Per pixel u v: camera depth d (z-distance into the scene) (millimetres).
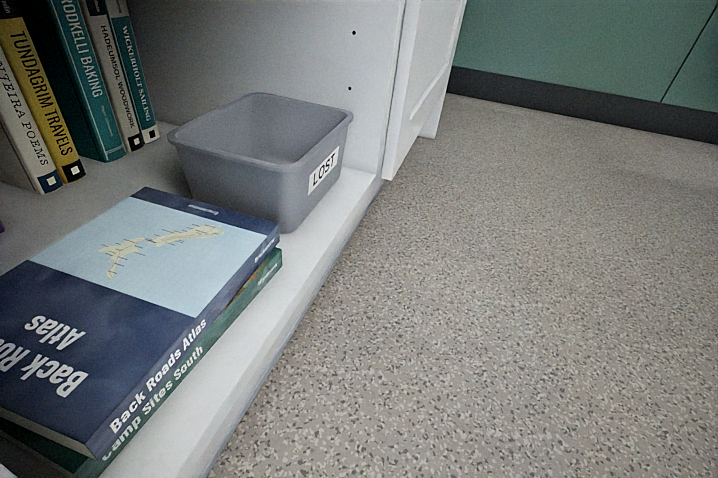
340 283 592
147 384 226
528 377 489
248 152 509
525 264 673
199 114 579
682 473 412
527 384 481
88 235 314
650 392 489
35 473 216
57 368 221
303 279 358
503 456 408
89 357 228
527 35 1285
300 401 435
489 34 1319
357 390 453
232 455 384
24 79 375
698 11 1115
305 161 356
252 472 374
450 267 647
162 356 233
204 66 529
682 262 723
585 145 1163
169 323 252
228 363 281
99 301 261
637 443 434
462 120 1237
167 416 247
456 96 1444
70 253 296
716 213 893
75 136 482
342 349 496
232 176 372
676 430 451
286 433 406
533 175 962
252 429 406
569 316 582
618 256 719
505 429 432
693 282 678
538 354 520
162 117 606
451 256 671
